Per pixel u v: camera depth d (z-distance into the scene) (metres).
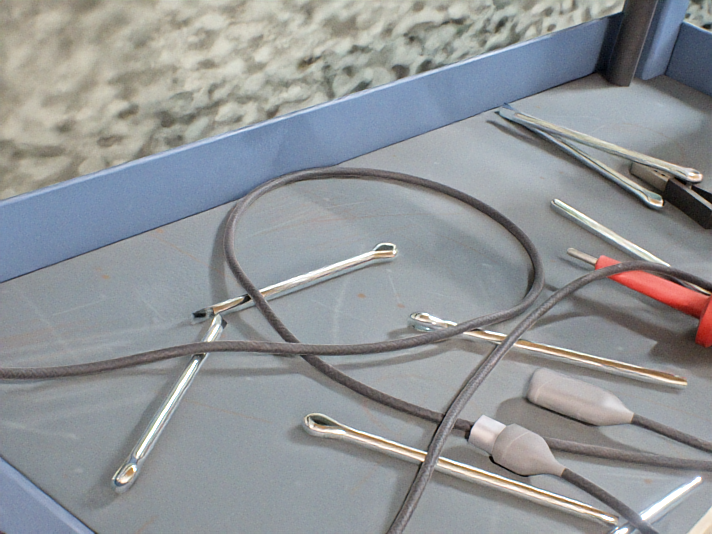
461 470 0.445
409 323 0.510
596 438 0.481
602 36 0.752
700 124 0.729
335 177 0.602
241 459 0.435
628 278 0.552
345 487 0.434
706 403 0.513
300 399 0.466
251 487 0.425
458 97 0.668
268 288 0.510
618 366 0.513
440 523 0.429
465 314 0.531
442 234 0.579
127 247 0.523
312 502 0.425
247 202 0.562
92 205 0.508
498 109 0.695
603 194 0.639
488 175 0.632
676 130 0.716
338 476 0.437
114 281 0.503
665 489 0.465
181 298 0.502
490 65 0.677
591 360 0.512
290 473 0.434
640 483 0.465
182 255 0.526
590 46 0.746
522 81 0.708
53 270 0.501
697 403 0.511
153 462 0.426
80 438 0.429
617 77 0.749
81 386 0.449
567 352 0.512
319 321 0.507
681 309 0.546
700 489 0.469
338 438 0.450
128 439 0.432
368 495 0.433
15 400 0.437
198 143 0.538
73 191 0.497
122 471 0.408
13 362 0.453
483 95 0.685
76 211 0.503
